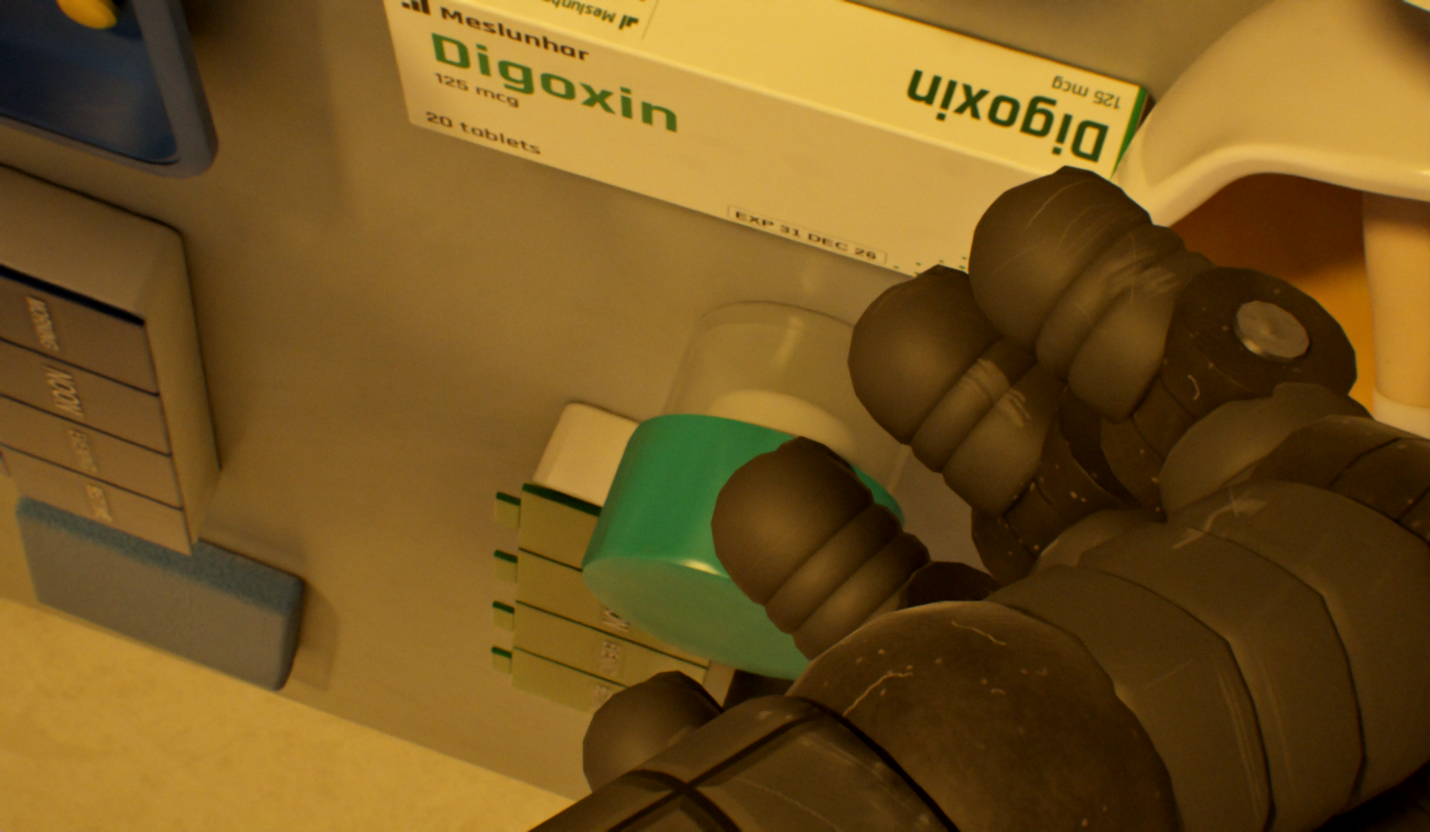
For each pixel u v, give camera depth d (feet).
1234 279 0.629
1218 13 1.166
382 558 2.418
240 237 1.804
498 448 2.027
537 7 1.255
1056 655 0.432
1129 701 0.434
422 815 3.086
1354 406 0.611
